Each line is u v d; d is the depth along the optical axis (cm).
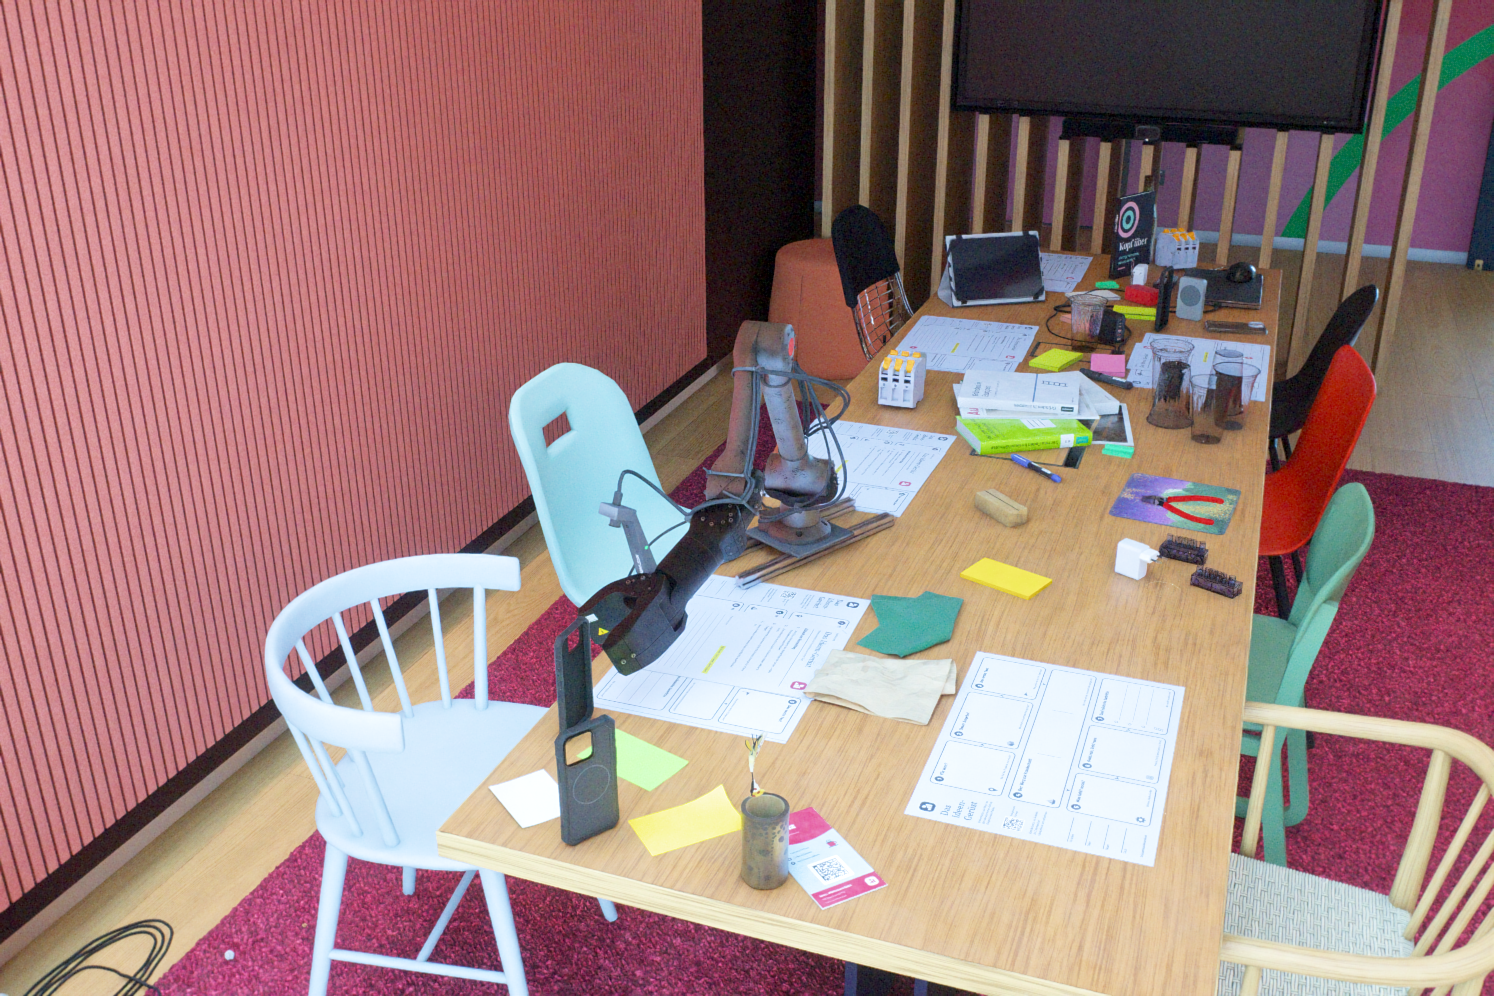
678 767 180.5
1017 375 306.5
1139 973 145.9
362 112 300.2
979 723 189.7
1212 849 164.7
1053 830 168.2
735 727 189.0
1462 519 425.2
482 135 346.5
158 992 243.9
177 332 257.0
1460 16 675.4
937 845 165.8
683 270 479.6
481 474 369.6
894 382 299.7
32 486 230.0
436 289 337.5
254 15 264.7
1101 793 175.0
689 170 472.3
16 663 231.8
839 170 585.0
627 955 253.1
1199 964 147.1
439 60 324.2
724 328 524.7
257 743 314.8
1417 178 499.6
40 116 220.9
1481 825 286.5
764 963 251.9
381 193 310.5
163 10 242.1
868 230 429.2
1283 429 370.8
